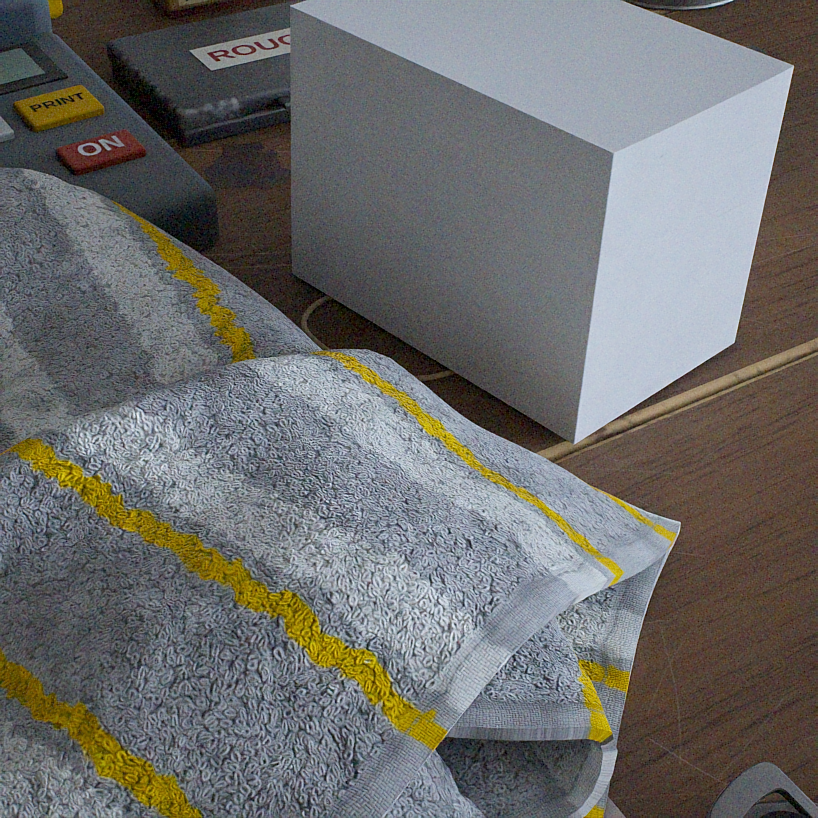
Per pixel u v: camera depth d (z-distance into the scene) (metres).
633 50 0.431
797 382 0.469
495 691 0.330
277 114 0.601
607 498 0.400
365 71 0.441
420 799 0.316
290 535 0.332
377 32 0.440
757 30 0.681
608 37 0.438
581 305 0.413
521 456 0.390
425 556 0.328
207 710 0.311
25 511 0.345
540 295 0.424
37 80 0.557
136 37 0.632
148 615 0.323
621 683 0.365
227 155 0.585
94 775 0.310
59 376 0.422
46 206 0.469
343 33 0.441
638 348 0.440
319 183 0.480
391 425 0.370
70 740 0.314
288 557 0.327
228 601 0.322
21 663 0.327
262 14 0.651
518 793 0.330
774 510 0.421
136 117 0.545
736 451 0.442
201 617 0.320
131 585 0.329
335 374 0.381
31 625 0.332
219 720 0.310
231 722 0.310
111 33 0.675
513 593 0.328
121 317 0.442
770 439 0.446
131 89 0.621
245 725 0.309
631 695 0.367
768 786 0.316
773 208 0.554
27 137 0.529
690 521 0.417
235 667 0.314
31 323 0.450
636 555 0.376
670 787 0.345
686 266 0.436
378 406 0.375
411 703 0.311
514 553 0.339
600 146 0.384
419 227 0.452
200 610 0.321
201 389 0.368
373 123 0.448
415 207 0.449
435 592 0.322
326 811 0.302
